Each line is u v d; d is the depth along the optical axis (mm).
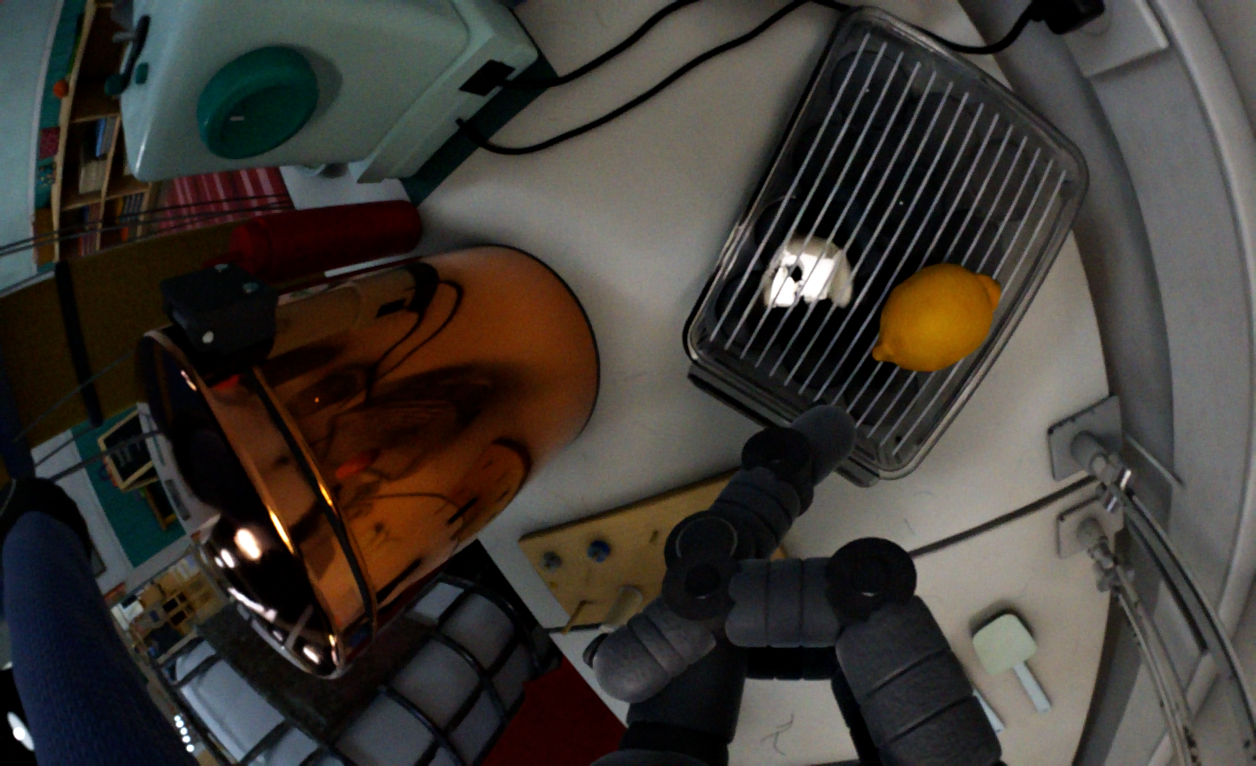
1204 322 106
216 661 941
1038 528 290
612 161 331
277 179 1478
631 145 322
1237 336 79
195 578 5172
